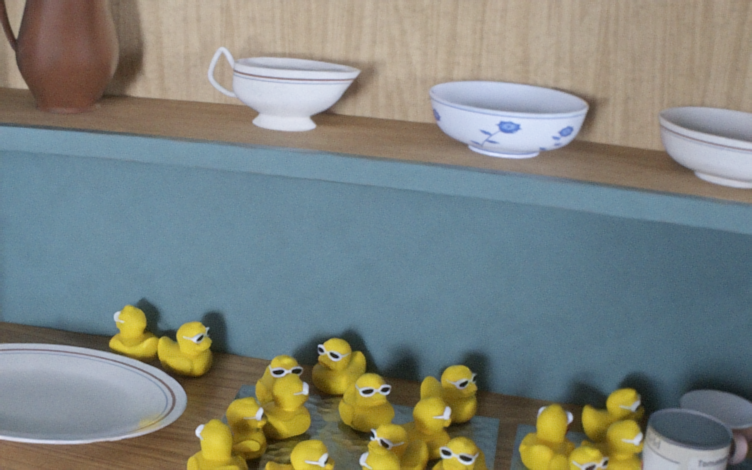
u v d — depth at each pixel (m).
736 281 1.525
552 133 1.366
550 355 1.649
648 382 1.618
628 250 1.558
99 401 1.634
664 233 1.533
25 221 1.825
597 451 1.376
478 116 1.366
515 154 1.419
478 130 1.376
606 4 1.445
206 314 1.791
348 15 1.555
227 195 1.708
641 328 1.592
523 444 1.490
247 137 1.472
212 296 1.777
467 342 1.681
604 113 1.499
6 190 1.815
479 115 1.364
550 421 1.471
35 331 1.876
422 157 1.404
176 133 1.485
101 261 1.811
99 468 1.482
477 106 1.522
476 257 1.629
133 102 1.653
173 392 1.625
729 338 1.557
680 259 1.539
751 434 1.478
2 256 1.862
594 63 1.479
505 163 1.392
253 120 1.540
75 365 1.722
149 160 1.474
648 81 1.465
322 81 1.467
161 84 1.674
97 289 1.832
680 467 1.313
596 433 1.541
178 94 1.672
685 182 1.349
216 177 1.703
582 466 1.372
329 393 1.677
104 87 1.589
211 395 1.676
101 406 1.620
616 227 1.551
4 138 1.523
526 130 1.357
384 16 1.541
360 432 1.581
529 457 1.471
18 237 1.840
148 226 1.765
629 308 1.587
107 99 1.670
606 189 1.313
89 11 1.523
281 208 1.690
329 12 1.561
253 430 1.493
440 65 1.543
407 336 1.706
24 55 1.544
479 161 1.396
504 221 1.597
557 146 1.393
